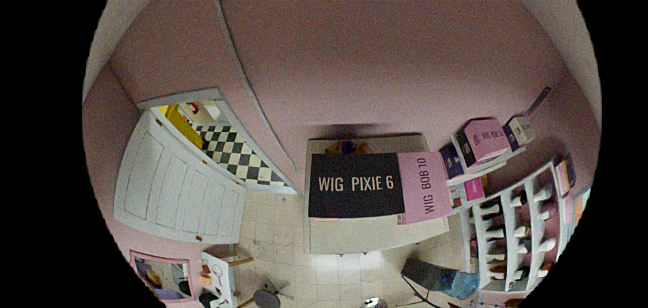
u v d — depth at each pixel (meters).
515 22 0.297
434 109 0.725
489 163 0.789
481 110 0.757
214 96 0.550
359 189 0.509
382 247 0.513
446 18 0.368
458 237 1.587
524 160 1.039
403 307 0.929
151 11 0.180
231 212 1.599
